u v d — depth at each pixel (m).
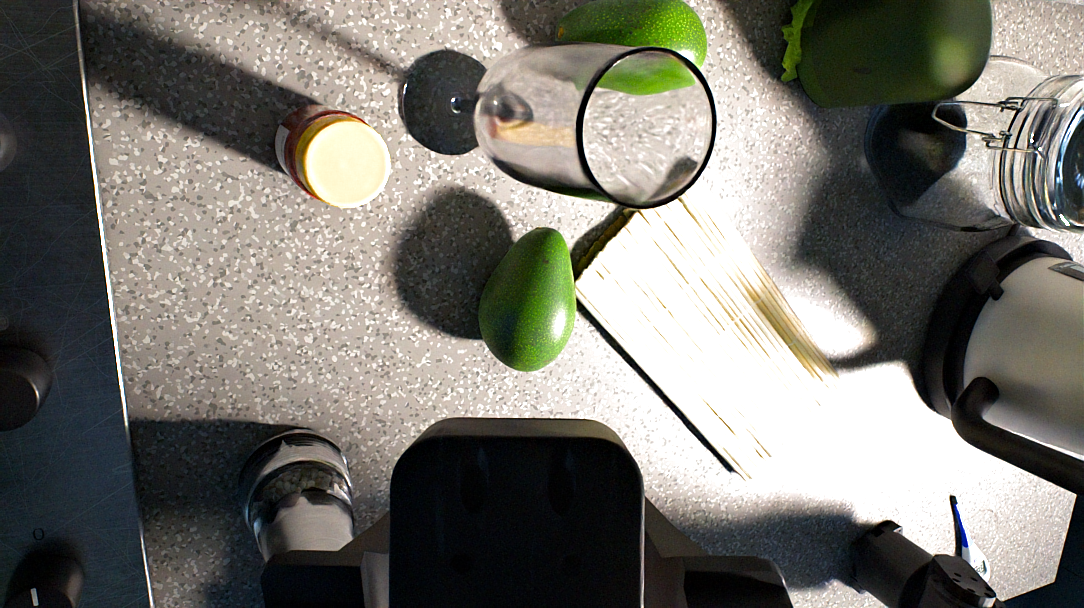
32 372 0.358
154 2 0.362
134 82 0.368
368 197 0.326
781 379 0.580
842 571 0.688
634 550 0.137
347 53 0.404
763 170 0.533
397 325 0.455
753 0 0.494
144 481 0.419
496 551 0.137
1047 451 0.524
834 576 0.685
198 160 0.388
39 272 0.367
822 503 0.651
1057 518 0.816
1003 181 0.474
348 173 0.321
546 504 0.137
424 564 0.137
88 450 0.397
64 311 0.376
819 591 0.682
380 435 0.469
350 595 0.212
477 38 0.429
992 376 0.606
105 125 0.367
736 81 0.505
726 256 0.526
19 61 0.342
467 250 0.460
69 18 0.345
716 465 0.589
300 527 0.366
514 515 0.137
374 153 0.323
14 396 0.352
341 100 0.409
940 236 0.624
